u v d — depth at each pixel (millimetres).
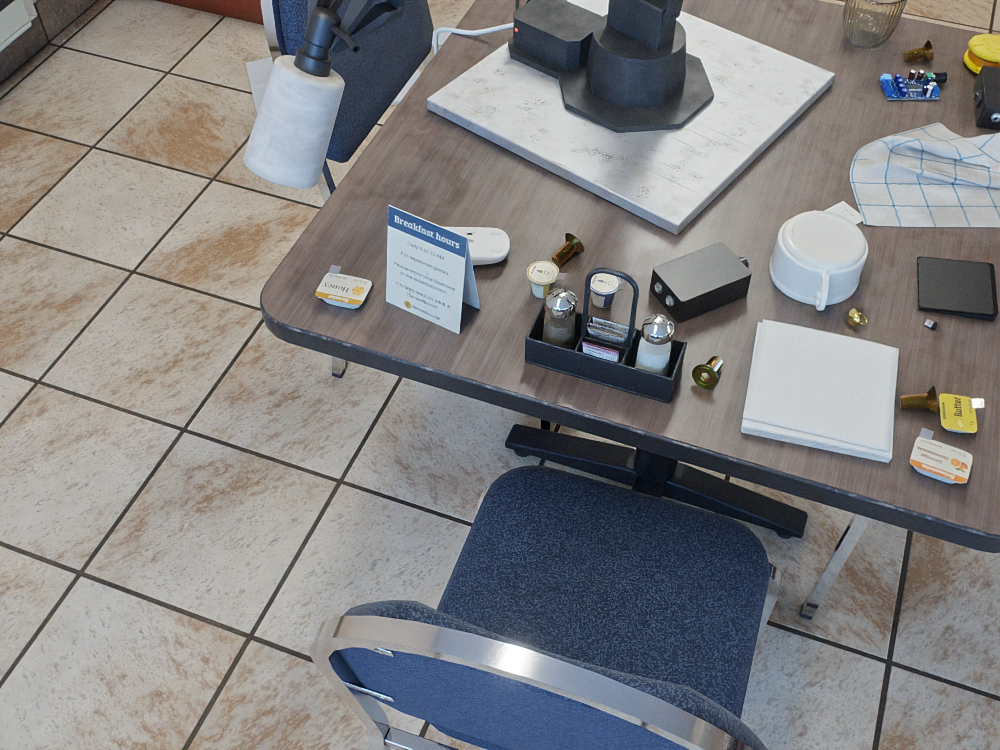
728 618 1291
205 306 2263
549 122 1424
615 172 1359
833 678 1740
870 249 1298
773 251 1295
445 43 1574
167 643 1770
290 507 1942
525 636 1272
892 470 1089
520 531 1365
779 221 1329
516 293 1246
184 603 1817
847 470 1088
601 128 1417
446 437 2047
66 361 2162
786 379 1148
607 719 855
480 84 1478
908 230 1321
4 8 2579
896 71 1538
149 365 2157
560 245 1298
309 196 2492
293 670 1742
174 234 2405
